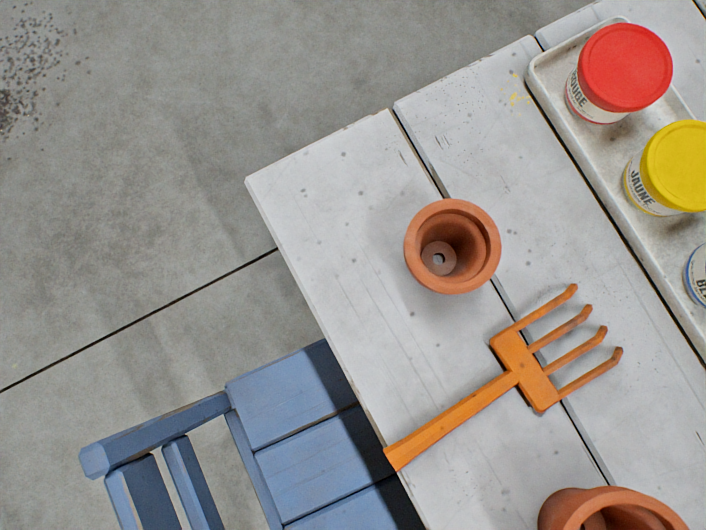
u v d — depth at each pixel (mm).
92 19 1065
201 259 999
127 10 1068
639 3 510
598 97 438
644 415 457
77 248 1001
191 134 1032
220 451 951
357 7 1071
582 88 455
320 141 490
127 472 435
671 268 471
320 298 469
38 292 989
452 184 484
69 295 988
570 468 450
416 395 458
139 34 1061
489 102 495
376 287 471
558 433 454
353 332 465
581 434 458
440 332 466
